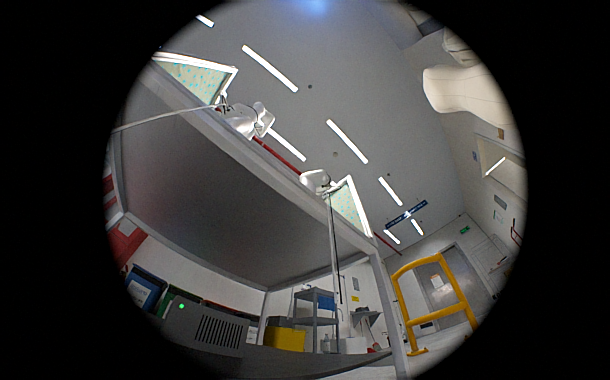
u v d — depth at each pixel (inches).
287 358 14.01
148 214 25.73
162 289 29.77
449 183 122.40
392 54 66.06
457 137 80.64
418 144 101.15
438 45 39.78
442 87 23.06
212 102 38.61
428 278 144.60
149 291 24.91
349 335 77.42
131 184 20.21
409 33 48.59
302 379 6.46
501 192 62.20
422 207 123.79
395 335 15.59
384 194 131.49
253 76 75.89
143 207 24.30
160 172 18.76
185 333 8.20
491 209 84.13
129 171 18.30
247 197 21.76
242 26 56.13
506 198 58.97
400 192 129.92
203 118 13.27
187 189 20.92
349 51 67.44
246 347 19.64
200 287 45.60
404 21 44.77
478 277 98.71
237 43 62.32
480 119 49.83
